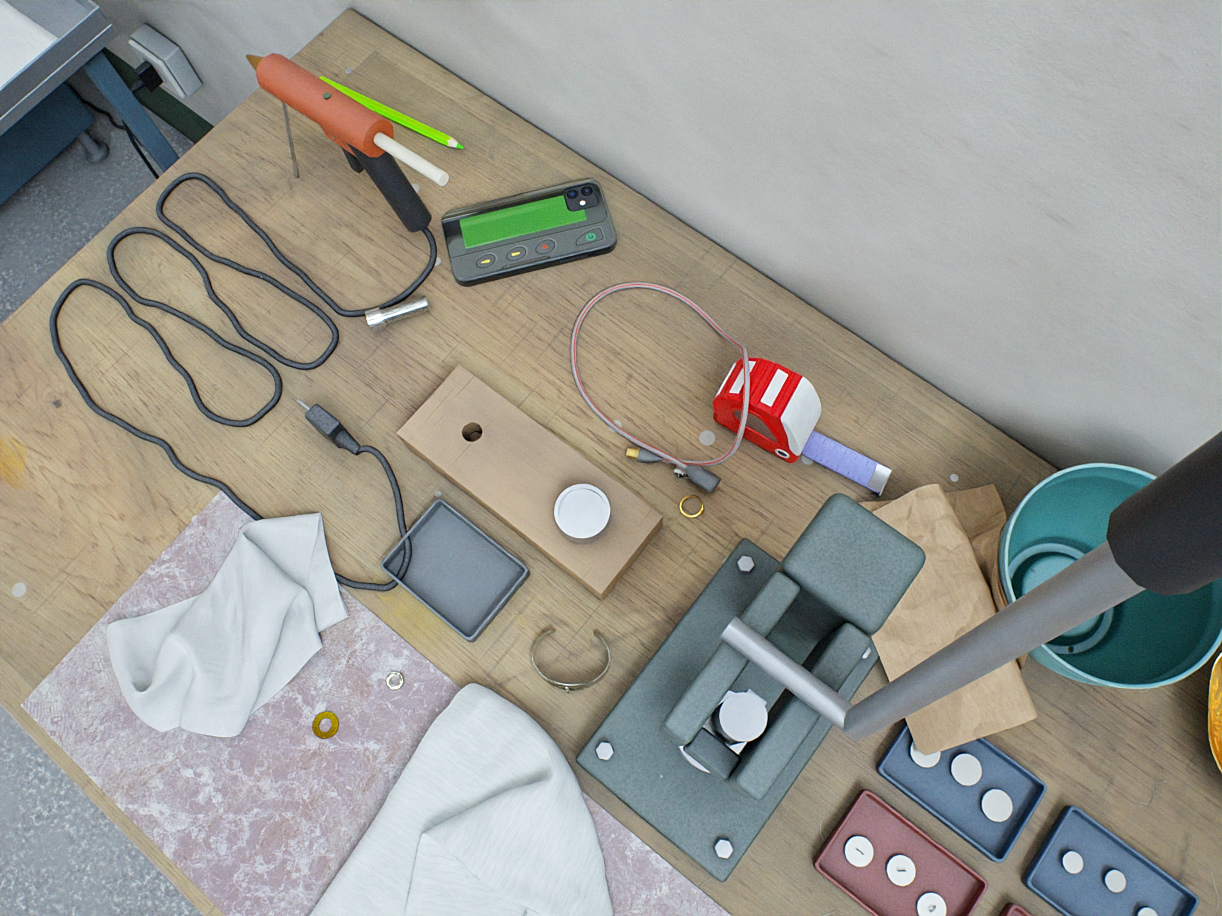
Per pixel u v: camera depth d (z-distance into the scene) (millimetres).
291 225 873
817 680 463
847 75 584
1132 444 687
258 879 678
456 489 780
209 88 1567
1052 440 753
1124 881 659
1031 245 595
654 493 776
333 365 822
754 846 681
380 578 756
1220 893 661
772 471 780
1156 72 444
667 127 763
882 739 705
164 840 689
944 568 696
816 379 808
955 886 666
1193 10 408
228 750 711
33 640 744
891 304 753
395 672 725
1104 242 552
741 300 836
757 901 668
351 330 834
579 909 647
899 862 669
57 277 860
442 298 843
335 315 839
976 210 603
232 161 900
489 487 749
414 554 760
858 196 672
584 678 725
